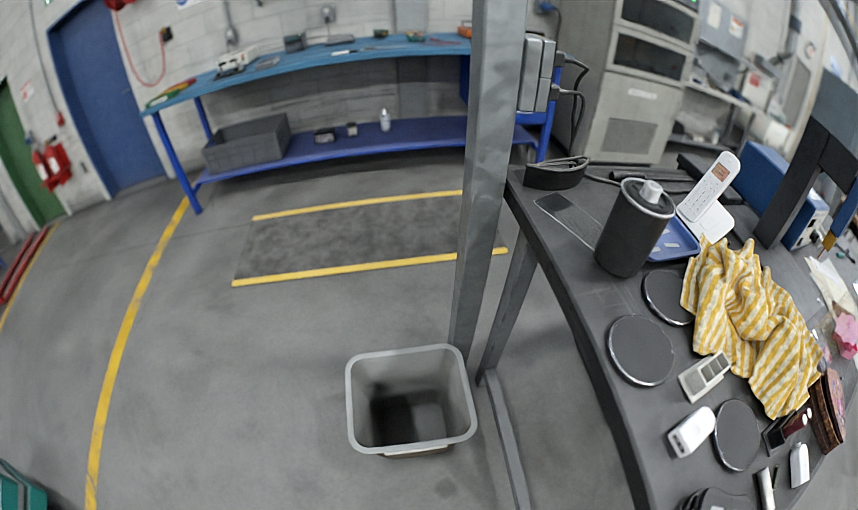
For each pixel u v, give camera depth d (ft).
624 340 1.059
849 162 0.478
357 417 2.629
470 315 2.701
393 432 3.566
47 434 2.665
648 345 1.033
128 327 4.499
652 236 1.064
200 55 5.785
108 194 7.765
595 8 4.773
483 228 1.973
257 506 2.855
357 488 3.109
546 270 1.458
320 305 4.868
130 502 2.472
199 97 6.309
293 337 4.486
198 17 5.008
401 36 6.037
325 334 4.522
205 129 6.928
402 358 2.942
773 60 5.198
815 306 0.990
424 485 3.136
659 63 5.976
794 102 7.032
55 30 3.078
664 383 0.946
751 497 0.526
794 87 6.350
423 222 6.073
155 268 5.522
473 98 1.438
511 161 7.647
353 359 2.850
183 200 7.193
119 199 7.818
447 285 5.075
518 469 2.720
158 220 6.695
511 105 1.383
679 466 0.724
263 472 3.161
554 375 3.979
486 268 2.266
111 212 7.326
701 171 1.871
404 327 4.585
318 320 4.684
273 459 3.288
